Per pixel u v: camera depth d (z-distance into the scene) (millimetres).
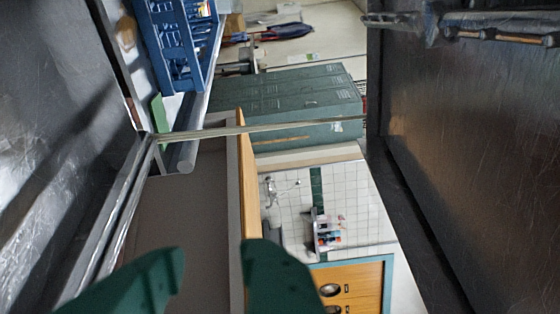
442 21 302
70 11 622
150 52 815
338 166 3442
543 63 273
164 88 865
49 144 623
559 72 258
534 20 197
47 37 643
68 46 654
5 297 490
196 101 1050
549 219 289
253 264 78
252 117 3196
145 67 790
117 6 687
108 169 804
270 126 772
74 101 712
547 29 187
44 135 613
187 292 1907
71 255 618
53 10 620
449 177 462
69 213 652
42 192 590
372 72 709
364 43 5286
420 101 525
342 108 3190
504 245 358
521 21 207
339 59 4936
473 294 439
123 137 761
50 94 644
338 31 5837
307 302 62
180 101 1027
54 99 653
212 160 2330
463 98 400
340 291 4575
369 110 755
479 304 427
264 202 3642
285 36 5761
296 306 61
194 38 1020
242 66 4043
